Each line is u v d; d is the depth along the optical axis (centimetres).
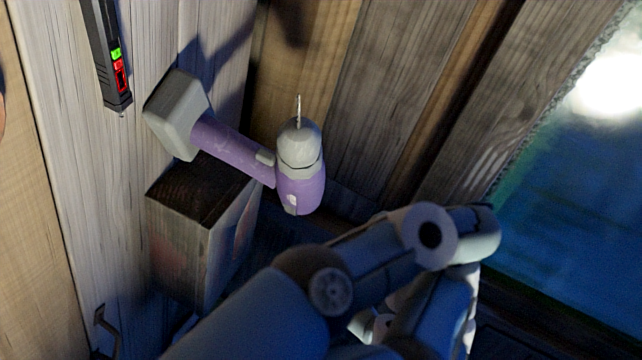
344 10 65.2
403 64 66.3
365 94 72.0
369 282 18.1
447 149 65.7
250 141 54.7
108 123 45.8
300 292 16.7
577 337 78.4
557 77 56.2
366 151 78.0
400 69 66.9
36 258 44.9
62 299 52.6
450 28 60.4
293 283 16.9
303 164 43.7
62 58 36.6
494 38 59.2
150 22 44.8
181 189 60.7
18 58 32.9
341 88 73.5
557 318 78.2
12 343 47.6
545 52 55.2
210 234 57.7
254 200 70.5
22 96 34.6
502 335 82.6
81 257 52.4
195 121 53.8
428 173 69.5
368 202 84.1
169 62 50.9
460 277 22.0
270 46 74.7
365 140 76.8
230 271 77.2
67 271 50.9
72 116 40.6
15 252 41.7
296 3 68.3
